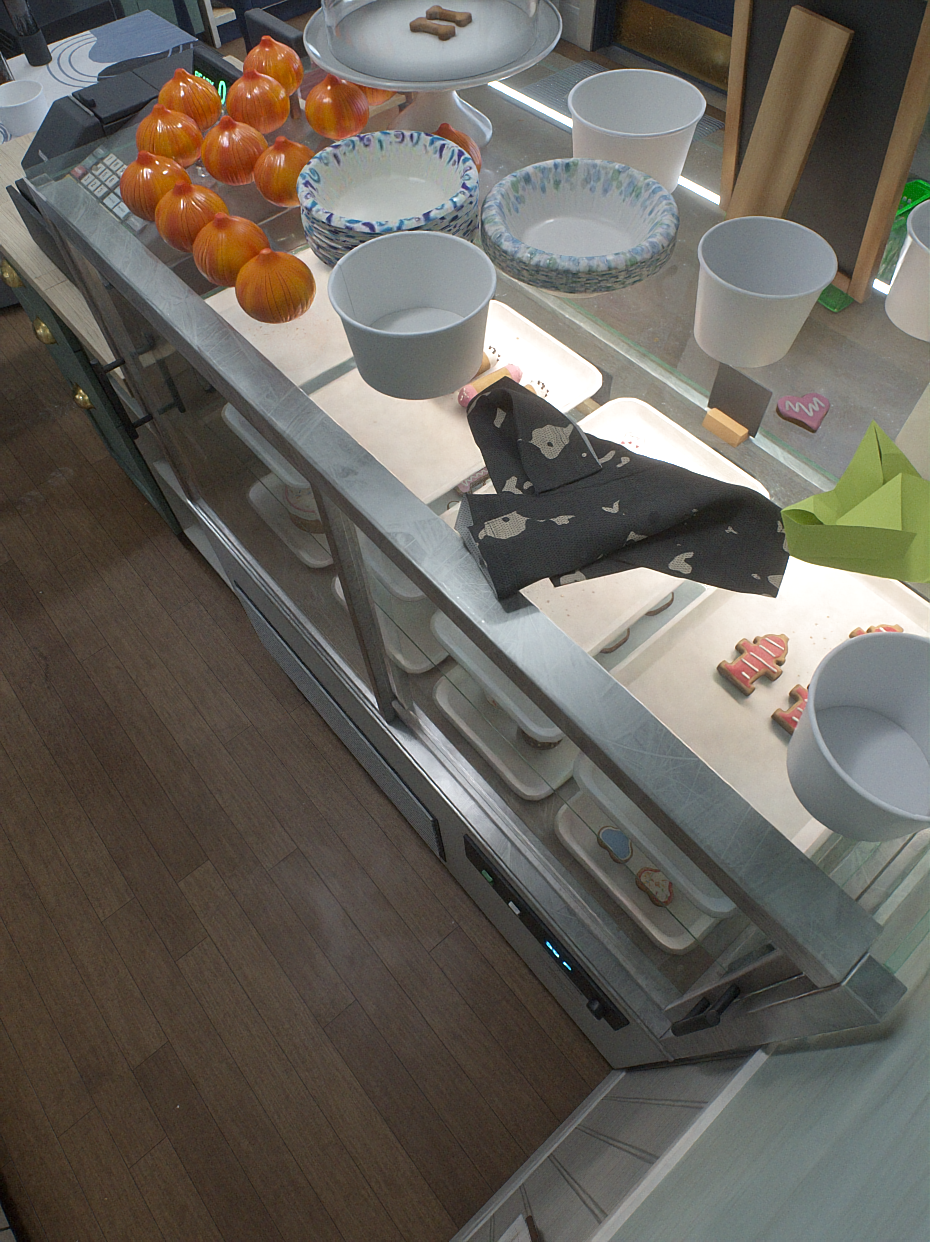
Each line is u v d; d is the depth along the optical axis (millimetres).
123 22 2321
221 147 828
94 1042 1524
